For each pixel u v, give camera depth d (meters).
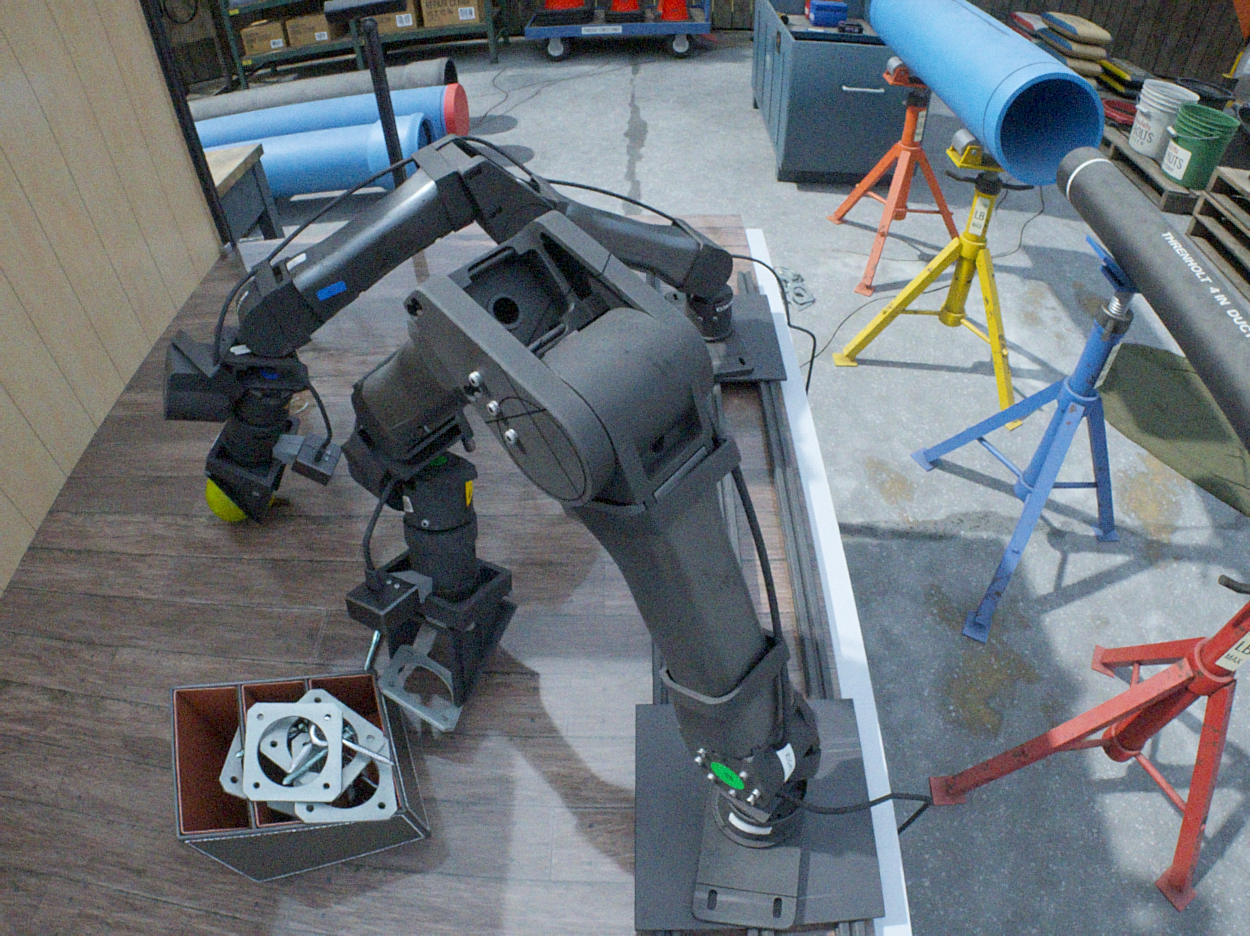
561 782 0.574
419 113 2.832
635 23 4.267
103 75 0.844
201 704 0.516
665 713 0.587
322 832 0.469
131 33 0.889
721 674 0.378
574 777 0.576
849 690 0.623
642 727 0.579
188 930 0.471
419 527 0.555
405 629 0.627
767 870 0.484
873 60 2.561
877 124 2.760
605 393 0.294
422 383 0.395
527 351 0.295
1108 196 1.121
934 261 1.913
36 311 0.771
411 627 0.634
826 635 0.660
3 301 0.711
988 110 1.402
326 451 0.723
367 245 0.599
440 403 0.400
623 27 4.284
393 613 0.521
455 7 4.310
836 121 2.767
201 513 0.792
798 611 0.660
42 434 0.792
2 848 0.504
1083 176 1.189
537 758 0.589
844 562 0.720
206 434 0.888
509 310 0.355
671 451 0.331
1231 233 2.581
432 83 3.431
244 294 0.601
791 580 0.696
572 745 0.597
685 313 0.913
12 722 0.592
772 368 0.890
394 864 0.524
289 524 0.777
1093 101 1.314
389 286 1.110
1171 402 1.983
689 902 0.479
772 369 0.889
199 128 3.185
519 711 0.620
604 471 0.298
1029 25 4.120
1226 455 1.815
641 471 0.310
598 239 0.726
